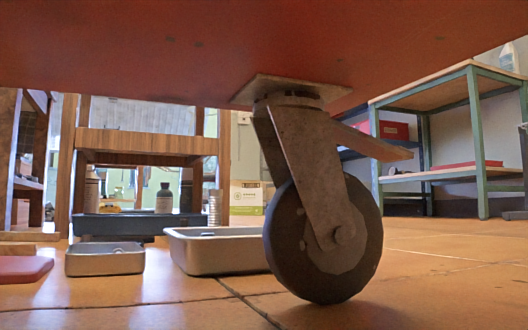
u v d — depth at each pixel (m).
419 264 0.413
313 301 0.239
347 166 3.245
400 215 2.602
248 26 0.164
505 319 0.198
